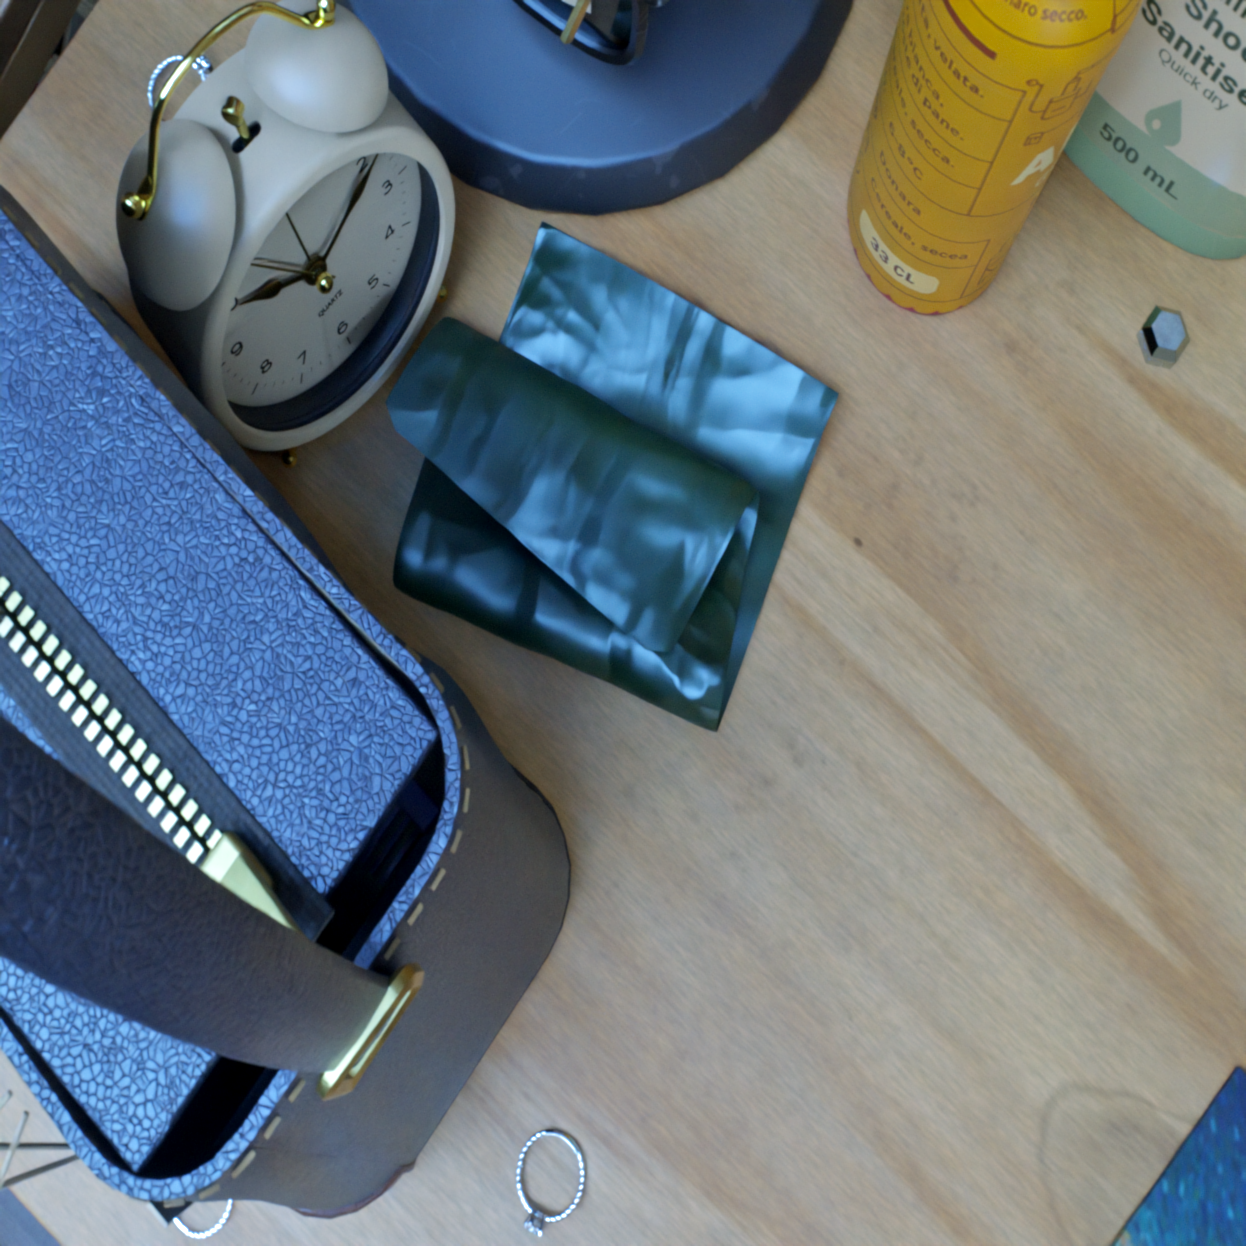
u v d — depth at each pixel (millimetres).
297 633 261
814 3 466
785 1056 424
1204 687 446
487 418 432
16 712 258
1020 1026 427
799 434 450
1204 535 455
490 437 431
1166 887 435
